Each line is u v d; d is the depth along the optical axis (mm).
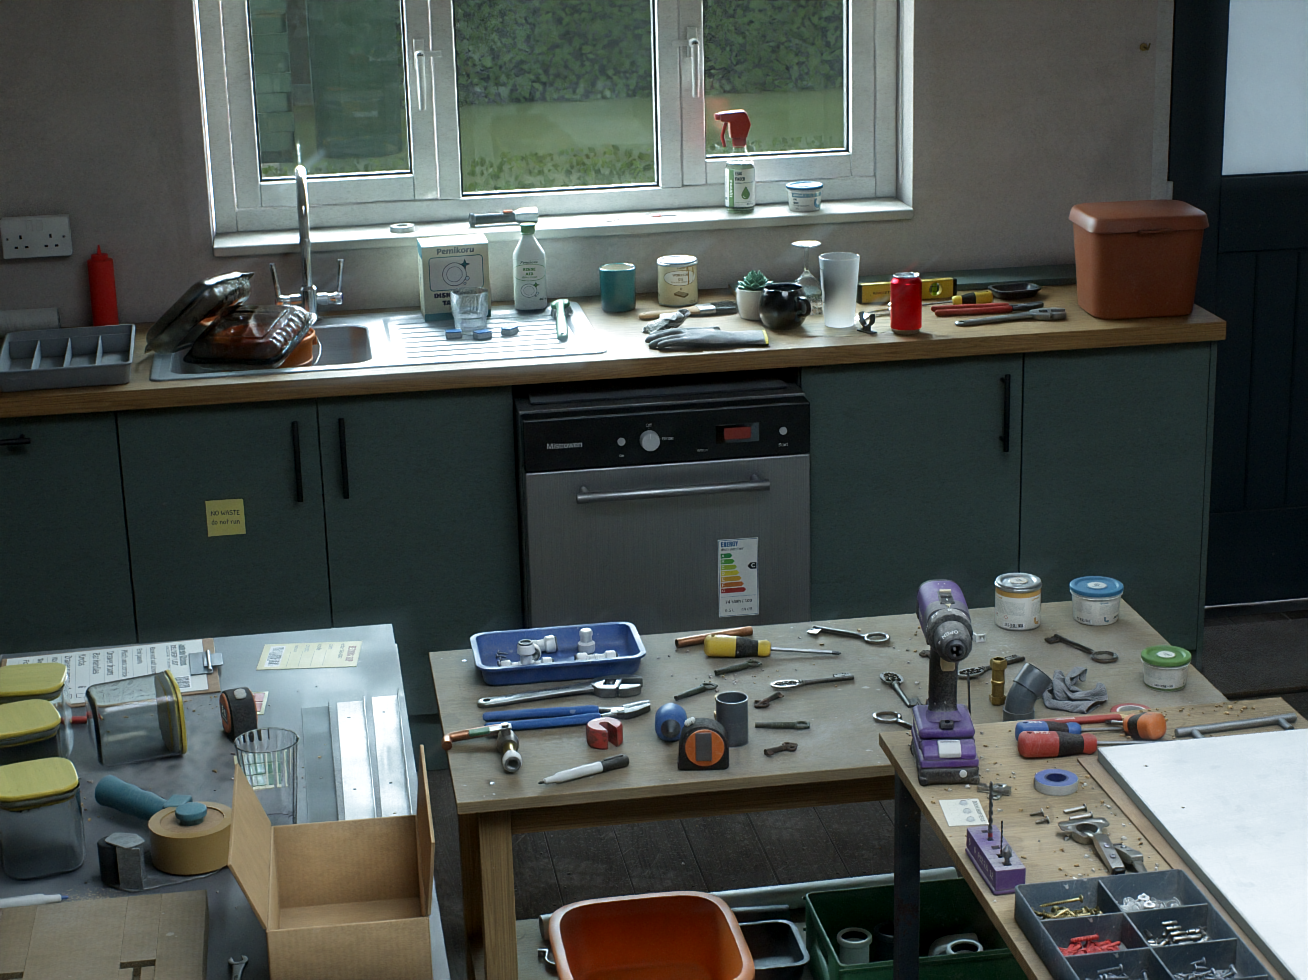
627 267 5166
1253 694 5295
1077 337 4863
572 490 4705
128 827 2913
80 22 4959
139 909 2616
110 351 4878
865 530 4956
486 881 3215
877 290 5155
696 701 3464
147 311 5160
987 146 5355
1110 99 5368
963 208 5389
